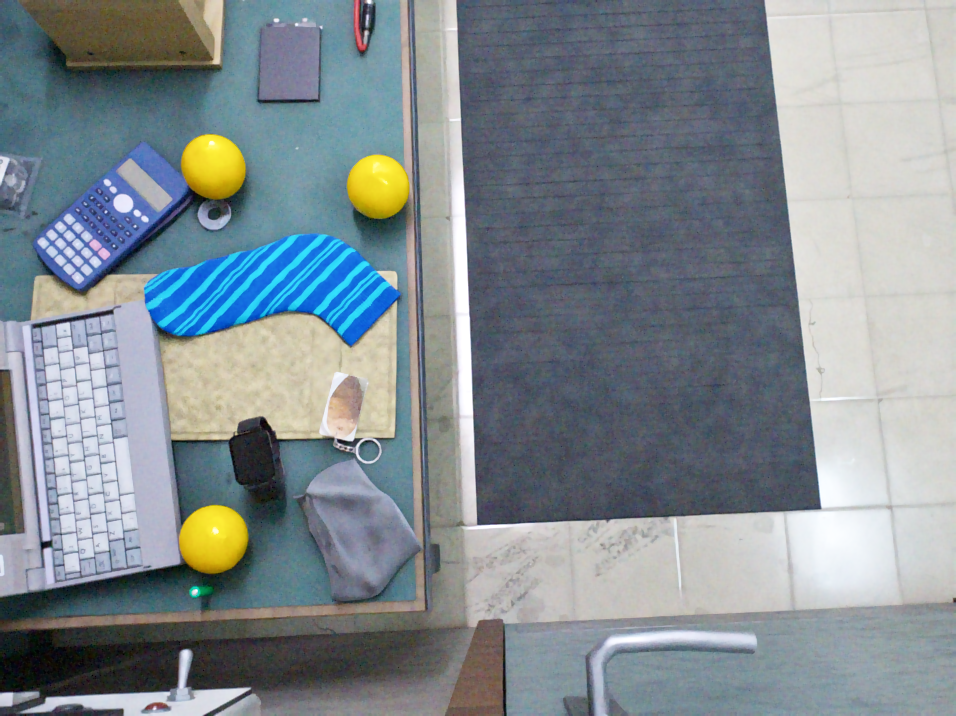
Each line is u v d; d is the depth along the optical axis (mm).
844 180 1925
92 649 1657
